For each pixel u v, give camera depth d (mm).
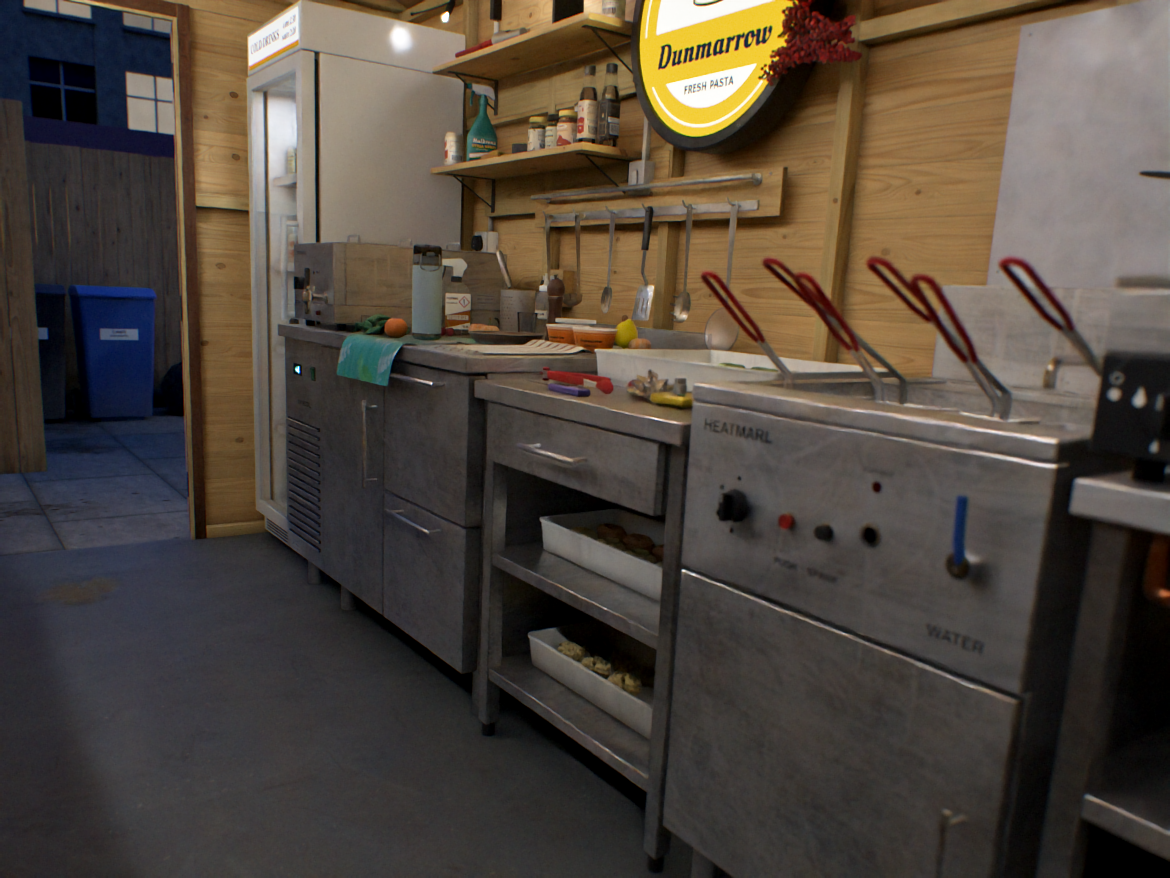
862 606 1272
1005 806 1134
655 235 2743
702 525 1522
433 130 3365
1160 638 1289
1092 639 1049
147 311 6607
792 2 2069
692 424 1522
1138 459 1022
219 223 3664
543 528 2177
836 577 1304
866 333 2167
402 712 2361
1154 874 1449
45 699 2336
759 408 1393
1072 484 1068
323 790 1983
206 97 3551
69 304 6950
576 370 2279
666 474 1631
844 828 1328
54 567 3363
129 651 2655
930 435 1162
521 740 2245
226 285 3724
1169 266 1594
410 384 2371
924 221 2022
